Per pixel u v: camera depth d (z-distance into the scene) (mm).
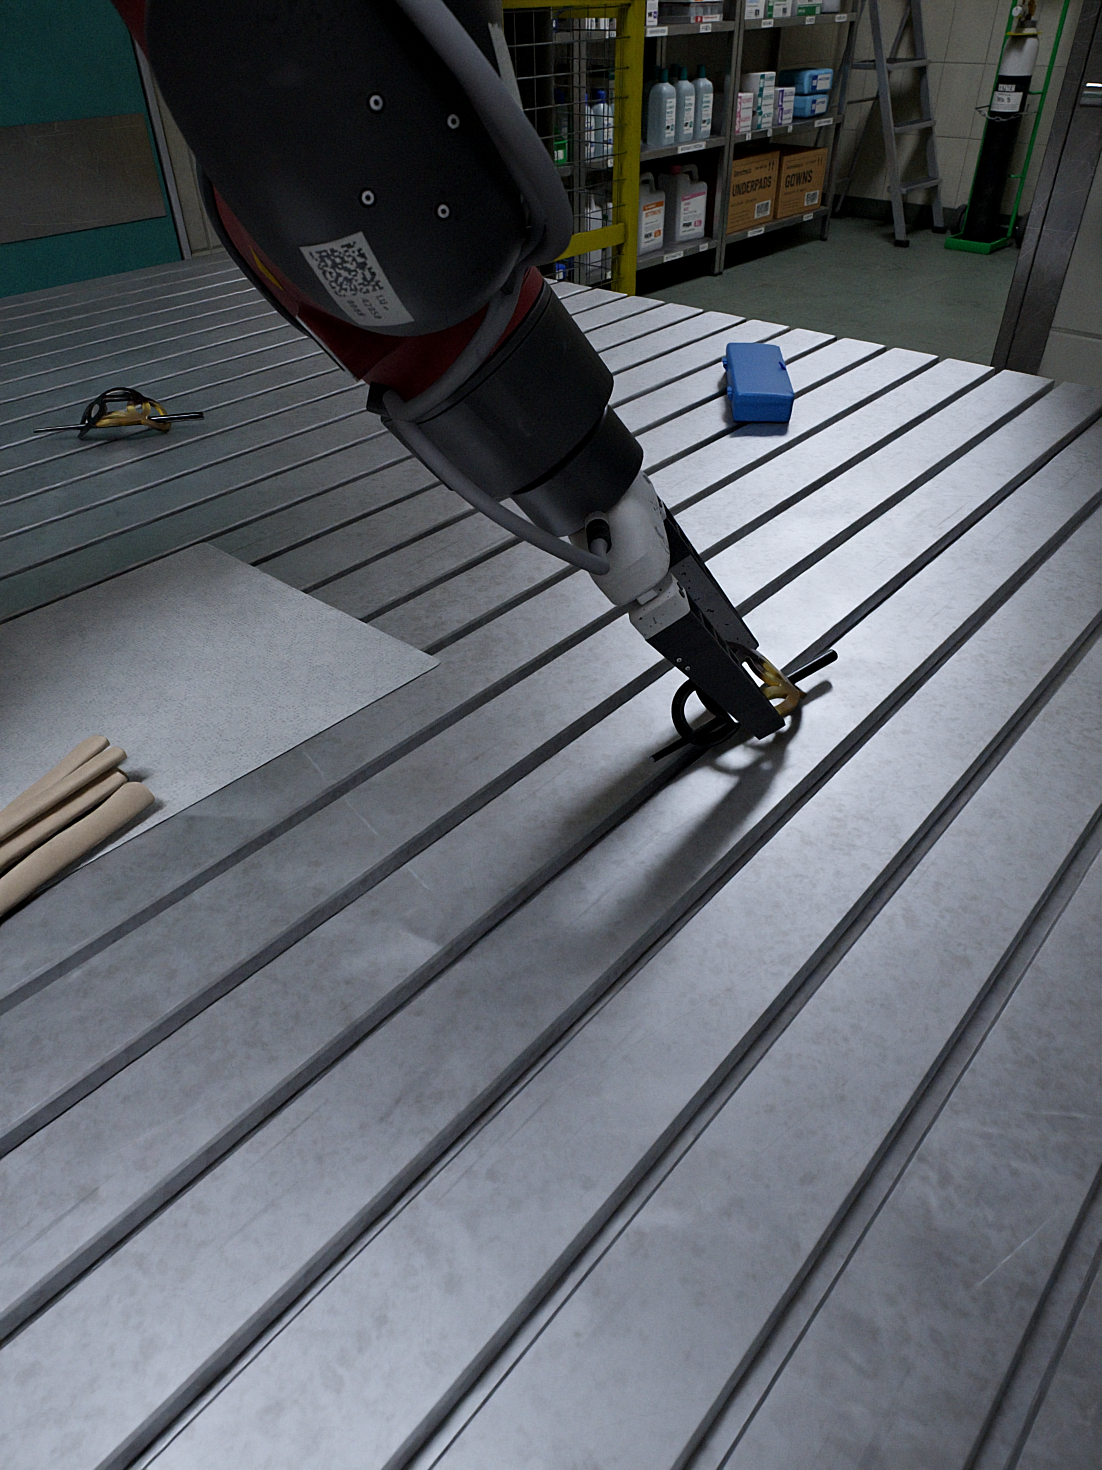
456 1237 323
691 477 808
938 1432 277
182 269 1437
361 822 483
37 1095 367
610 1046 379
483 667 590
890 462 825
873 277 4203
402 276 258
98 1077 379
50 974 417
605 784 502
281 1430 280
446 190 246
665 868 454
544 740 532
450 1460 274
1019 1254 315
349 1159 345
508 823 480
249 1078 371
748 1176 337
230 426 921
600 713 561
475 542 721
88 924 433
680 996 397
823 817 480
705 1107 371
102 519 764
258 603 654
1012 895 437
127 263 1543
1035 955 411
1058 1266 313
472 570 687
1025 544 703
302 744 533
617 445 429
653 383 996
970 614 628
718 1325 300
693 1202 330
